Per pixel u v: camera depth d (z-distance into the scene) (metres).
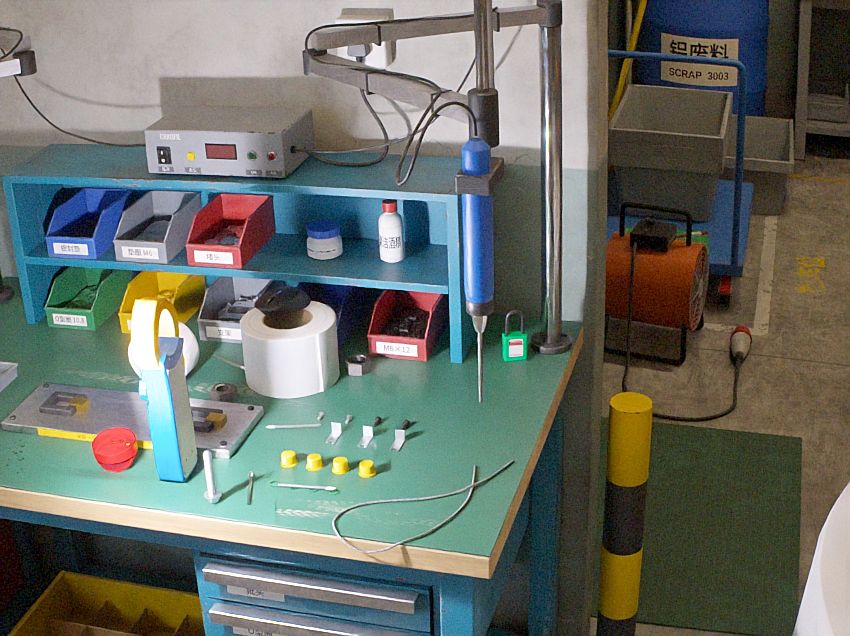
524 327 2.322
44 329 2.451
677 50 5.387
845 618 1.726
